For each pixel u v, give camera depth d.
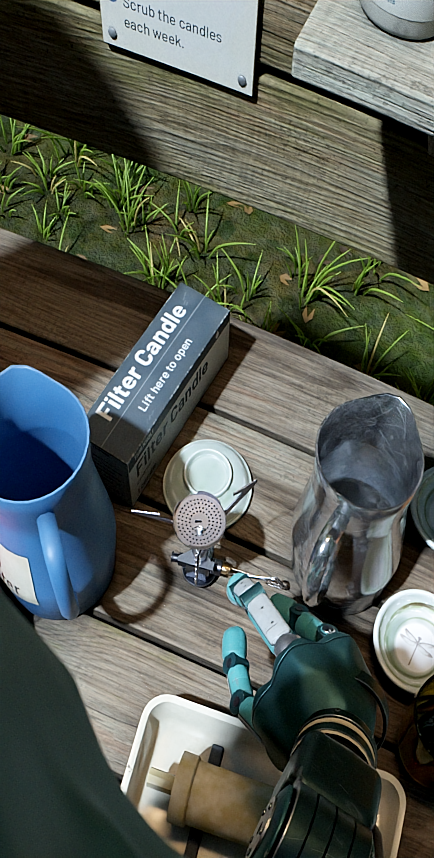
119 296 0.854
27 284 0.840
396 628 0.783
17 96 0.692
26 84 0.678
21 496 0.728
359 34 0.442
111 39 0.612
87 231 1.863
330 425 0.665
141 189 1.927
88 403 0.809
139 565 0.767
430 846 0.738
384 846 0.719
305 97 0.614
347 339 1.890
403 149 0.625
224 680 0.749
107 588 0.755
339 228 0.715
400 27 0.439
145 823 0.123
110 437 0.727
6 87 0.687
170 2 0.571
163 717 0.719
